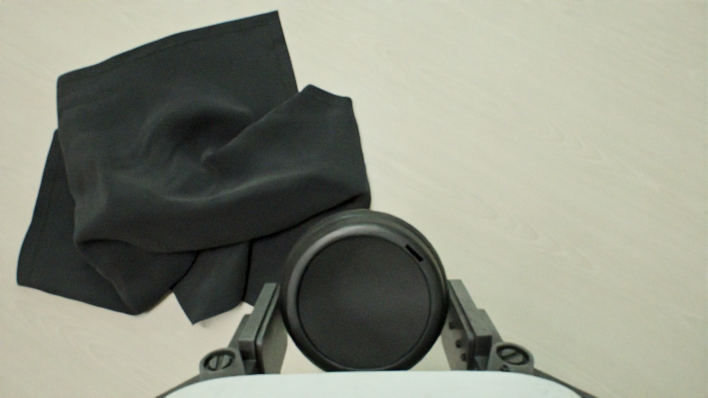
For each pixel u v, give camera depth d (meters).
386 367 0.134
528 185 0.316
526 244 0.310
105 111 0.322
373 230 0.133
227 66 0.332
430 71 0.329
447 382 0.085
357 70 0.331
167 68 0.333
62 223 0.317
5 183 0.325
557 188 0.315
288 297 0.136
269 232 0.298
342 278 0.137
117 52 0.337
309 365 0.302
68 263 0.312
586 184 0.315
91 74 0.331
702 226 0.309
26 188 0.324
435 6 0.336
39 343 0.309
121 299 0.305
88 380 0.305
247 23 0.337
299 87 0.330
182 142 0.318
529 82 0.326
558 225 0.311
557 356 0.299
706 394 0.294
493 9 0.335
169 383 0.303
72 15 0.342
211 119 0.313
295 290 0.136
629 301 0.303
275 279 0.306
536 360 0.299
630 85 0.324
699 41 0.327
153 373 0.304
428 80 0.328
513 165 0.318
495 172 0.318
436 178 0.318
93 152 0.292
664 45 0.328
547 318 0.303
